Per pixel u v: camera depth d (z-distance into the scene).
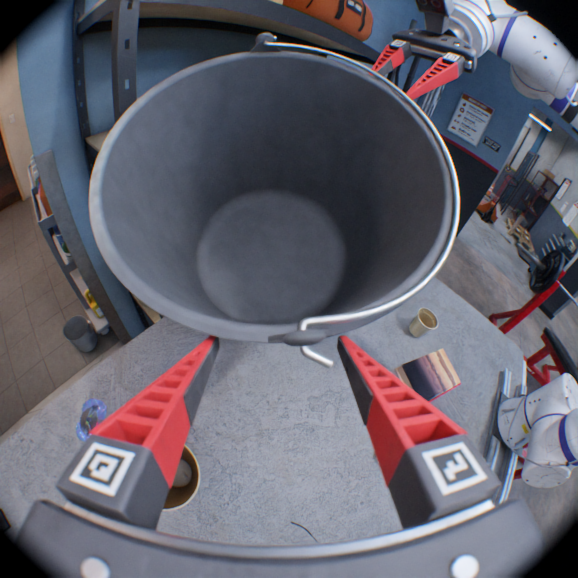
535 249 4.202
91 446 0.052
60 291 1.599
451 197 0.163
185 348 0.687
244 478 0.501
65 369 1.261
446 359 0.784
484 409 0.711
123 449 0.054
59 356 1.297
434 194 0.183
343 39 0.565
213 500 0.451
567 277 2.327
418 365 0.750
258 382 0.670
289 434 0.593
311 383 0.696
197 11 0.408
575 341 2.622
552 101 0.206
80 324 1.394
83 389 0.532
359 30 0.646
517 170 5.373
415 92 0.195
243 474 0.507
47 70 0.327
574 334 2.747
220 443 0.546
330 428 0.619
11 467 0.309
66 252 1.124
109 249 0.138
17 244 1.760
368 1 0.904
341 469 0.550
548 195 4.341
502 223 4.851
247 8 0.321
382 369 0.105
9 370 1.084
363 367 0.108
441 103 2.510
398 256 0.220
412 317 0.932
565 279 2.364
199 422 0.568
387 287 0.176
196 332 0.727
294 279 0.410
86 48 0.371
